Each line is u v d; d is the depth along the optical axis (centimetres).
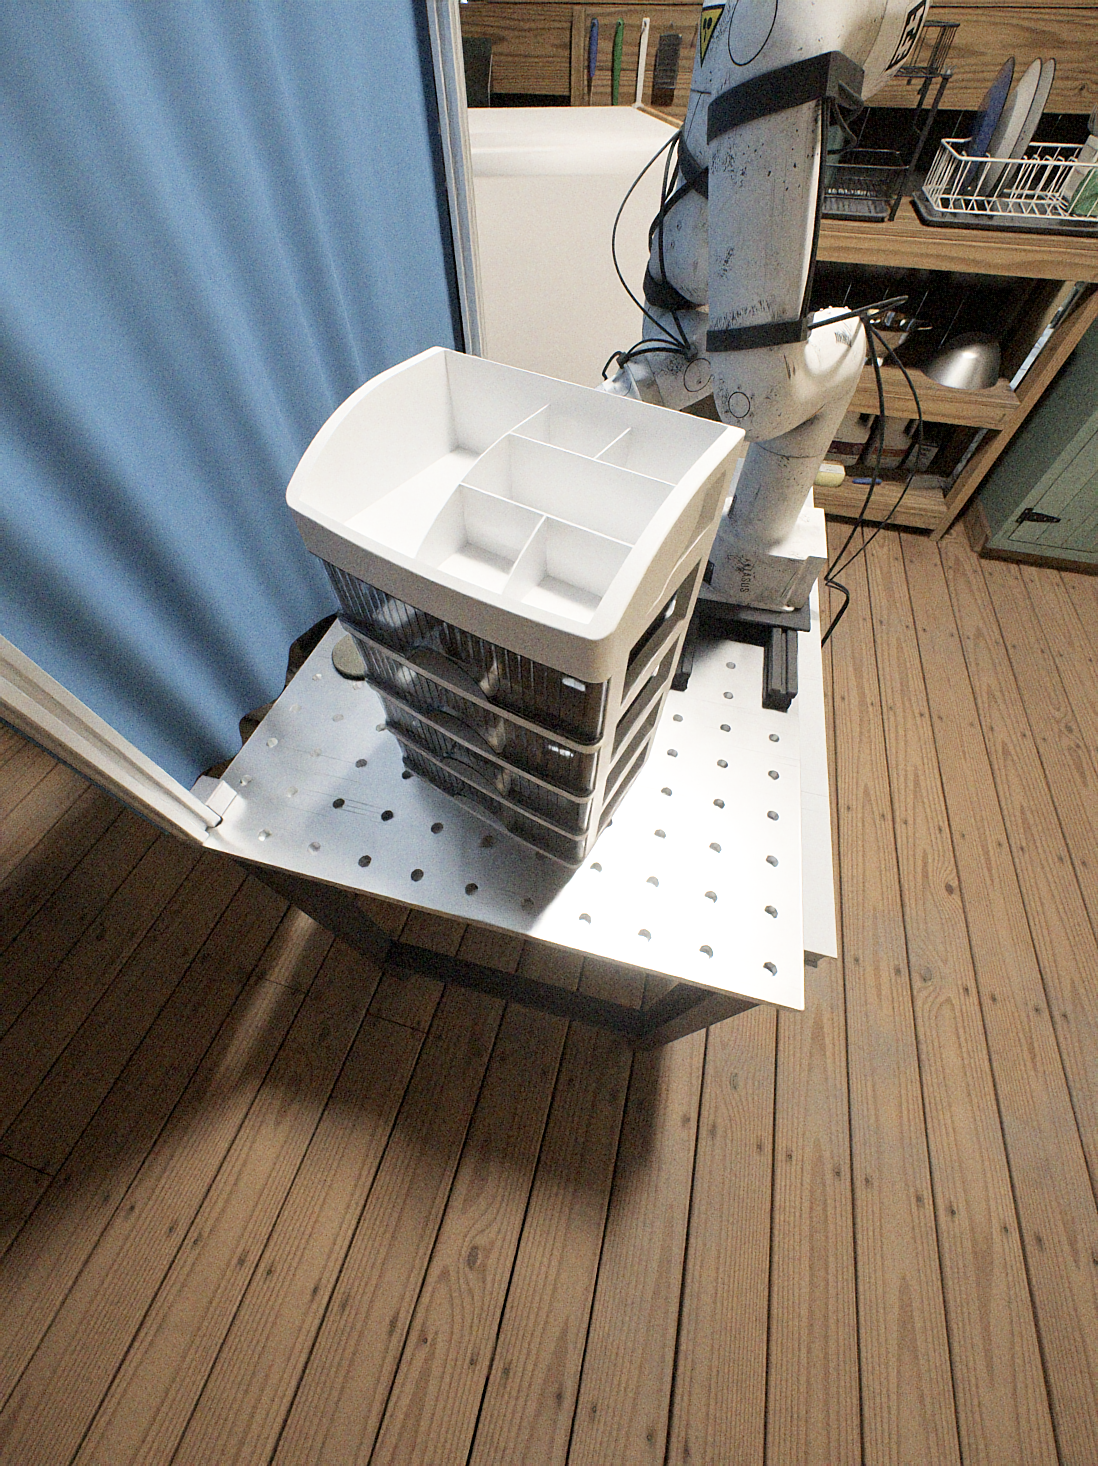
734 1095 103.9
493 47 172.0
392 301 68.2
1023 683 167.3
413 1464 77.6
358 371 64.8
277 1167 97.2
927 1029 110.8
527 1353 84.0
